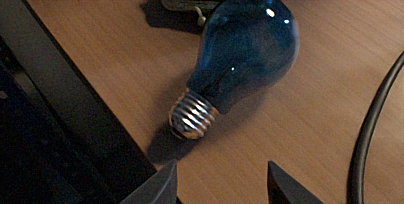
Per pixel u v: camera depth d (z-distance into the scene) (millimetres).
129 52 266
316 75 239
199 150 216
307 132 216
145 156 218
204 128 206
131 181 1292
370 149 207
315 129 217
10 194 572
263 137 217
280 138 215
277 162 207
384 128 213
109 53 267
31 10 322
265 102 231
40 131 485
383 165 200
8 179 547
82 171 608
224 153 213
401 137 209
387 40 251
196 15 282
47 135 499
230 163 209
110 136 1280
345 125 217
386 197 190
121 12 291
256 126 221
